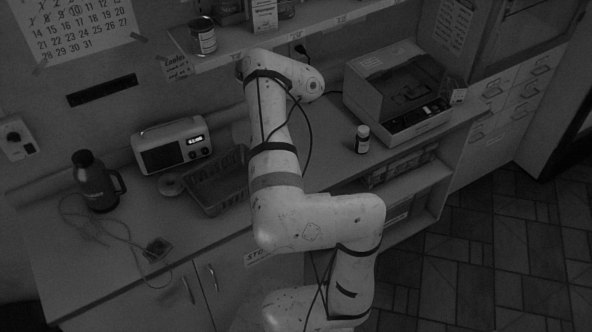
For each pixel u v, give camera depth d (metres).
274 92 1.169
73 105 1.498
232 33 1.479
